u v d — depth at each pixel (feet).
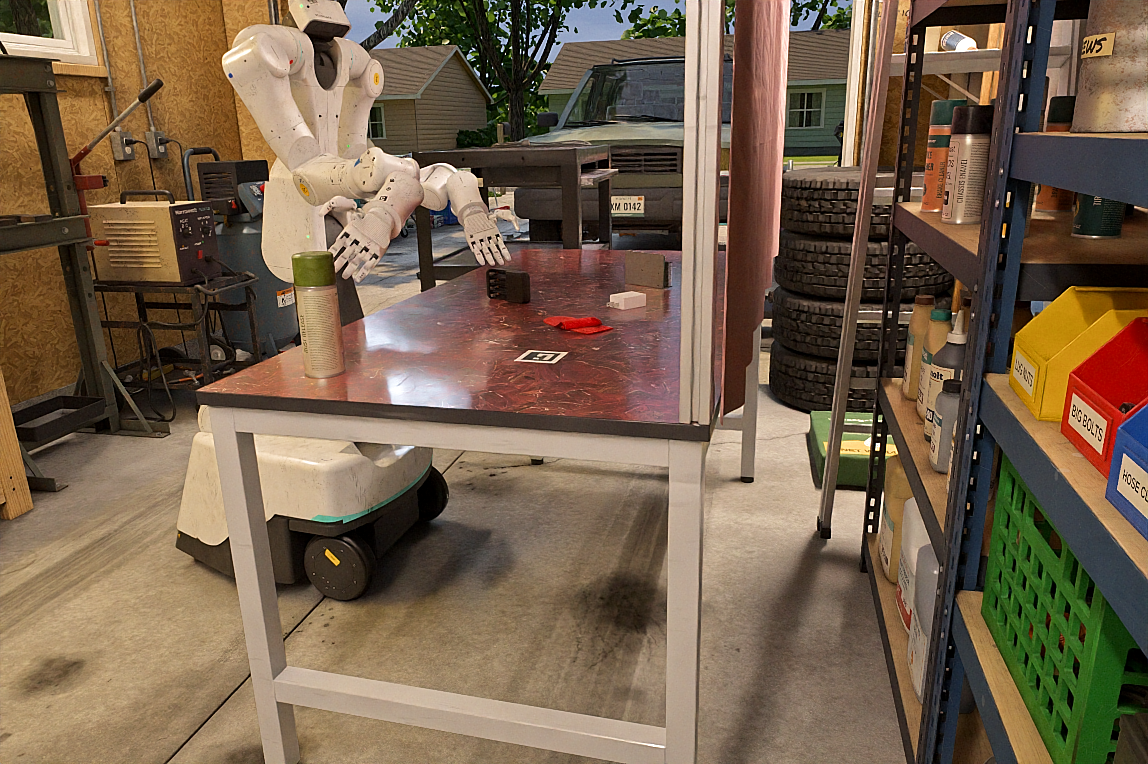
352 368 4.571
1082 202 4.162
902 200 6.314
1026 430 2.925
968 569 3.875
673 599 3.888
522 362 4.603
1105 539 2.200
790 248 10.835
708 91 3.169
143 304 12.526
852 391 10.656
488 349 4.897
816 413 10.225
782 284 11.107
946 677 4.137
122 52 12.280
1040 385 2.990
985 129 4.711
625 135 19.938
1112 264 3.444
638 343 4.946
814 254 10.463
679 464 3.682
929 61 6.352
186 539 7.331
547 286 6.832
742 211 3.475
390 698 4.557
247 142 15.050
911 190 6.643
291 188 6.433
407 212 5.057
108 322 11.299
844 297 10.405
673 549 3.812
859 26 12.183
